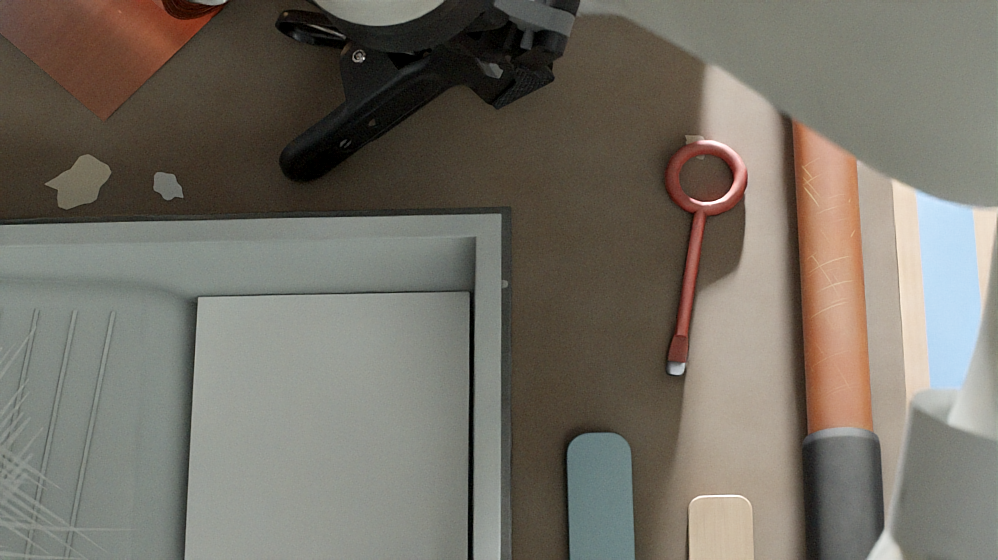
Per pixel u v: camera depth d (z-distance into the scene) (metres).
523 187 1.116
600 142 1.123
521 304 1.093
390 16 0.900
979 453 0.543
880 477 1.025
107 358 1.058
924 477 0.558
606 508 1.046
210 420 1.062
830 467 1.019
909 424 0.573
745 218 1.103
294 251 1.047
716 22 0.545
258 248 1.045
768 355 1.076
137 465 1.040
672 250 1.099
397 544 1.034
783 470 1.054
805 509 1.026
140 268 1.061
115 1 1.168
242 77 1.148
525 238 1.106
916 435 0.565
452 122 1.132
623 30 1.146
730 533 1.039
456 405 1.058
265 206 1.120
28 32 1.165
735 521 1.041
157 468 1.049
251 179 1.126
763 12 0.529
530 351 1.083
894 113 0.501
